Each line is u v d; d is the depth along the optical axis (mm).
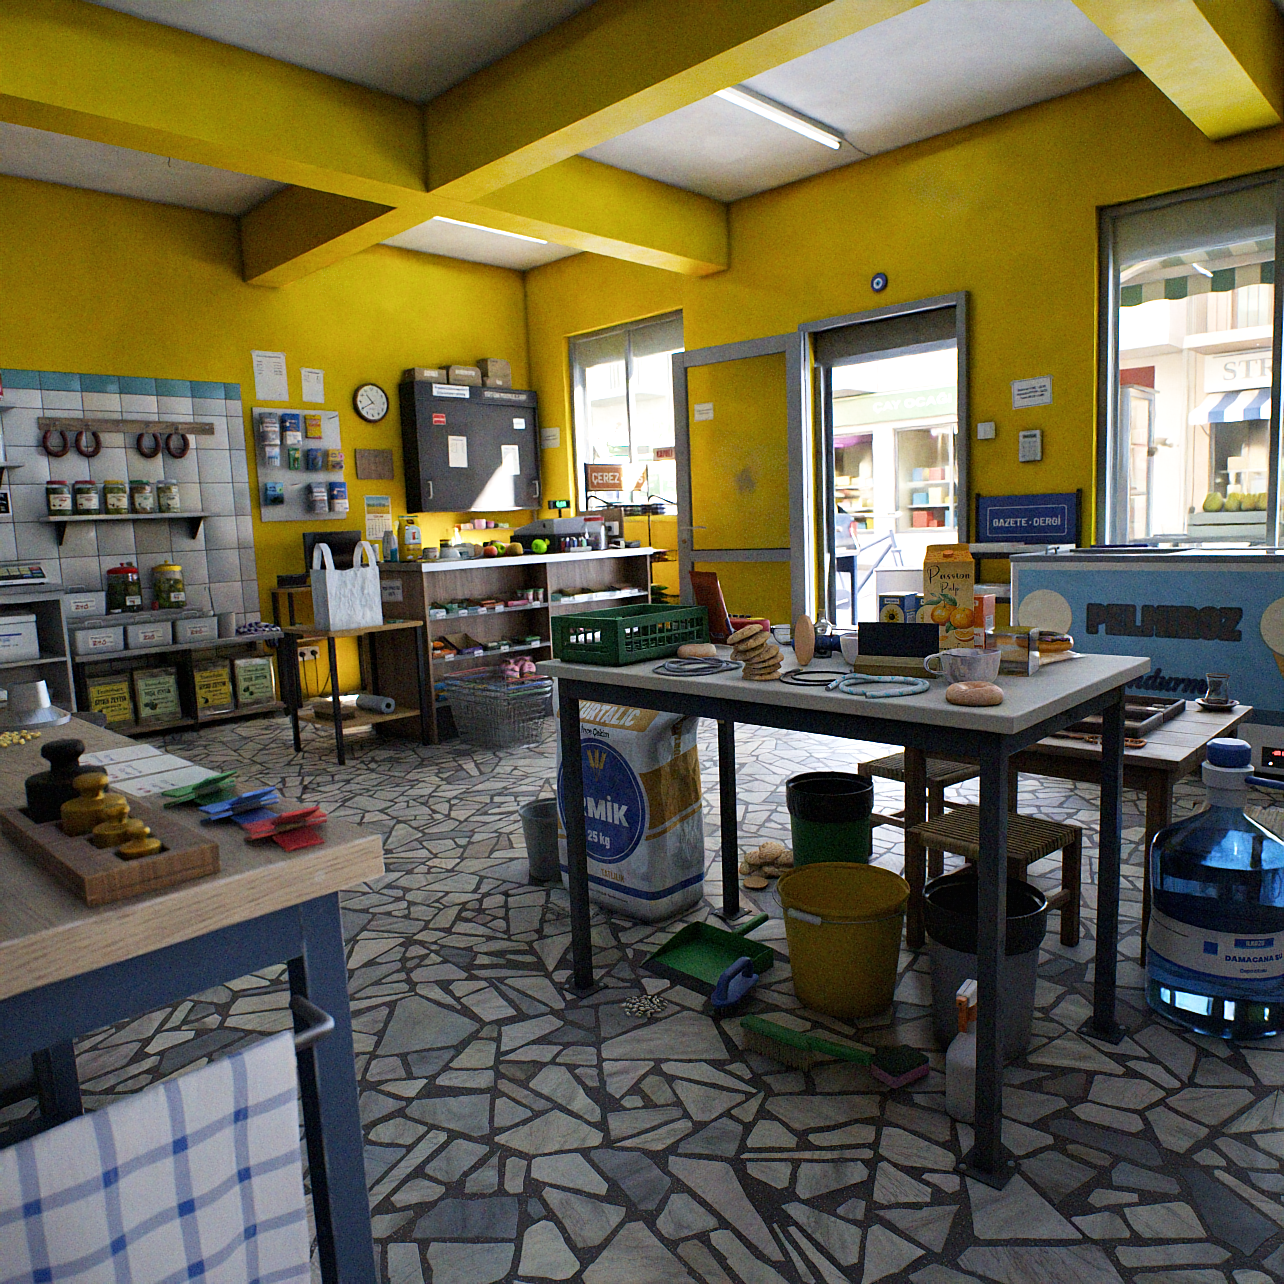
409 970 2306
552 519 5476
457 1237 1417
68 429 5109
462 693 4602
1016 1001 1794
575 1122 1686
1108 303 4499
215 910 659
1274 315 4041
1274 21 3671
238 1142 634
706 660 1951
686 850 2561
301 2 3417
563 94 3688
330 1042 751
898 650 1717
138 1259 583
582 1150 1610
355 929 2556
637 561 5812
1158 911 1932
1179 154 4157
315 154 3967
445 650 4793
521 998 2145
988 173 4754
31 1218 538
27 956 576
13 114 3317
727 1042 1929
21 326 4931
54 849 672
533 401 7176
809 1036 1811
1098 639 3803
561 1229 1427
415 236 6280
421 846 3212
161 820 734
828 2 2861
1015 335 4766
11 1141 1391
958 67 4155
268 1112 645
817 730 1628
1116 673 1660
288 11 3473
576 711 2093
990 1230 1382
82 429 5158
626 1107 1726
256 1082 638
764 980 2181
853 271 5347
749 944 2291
